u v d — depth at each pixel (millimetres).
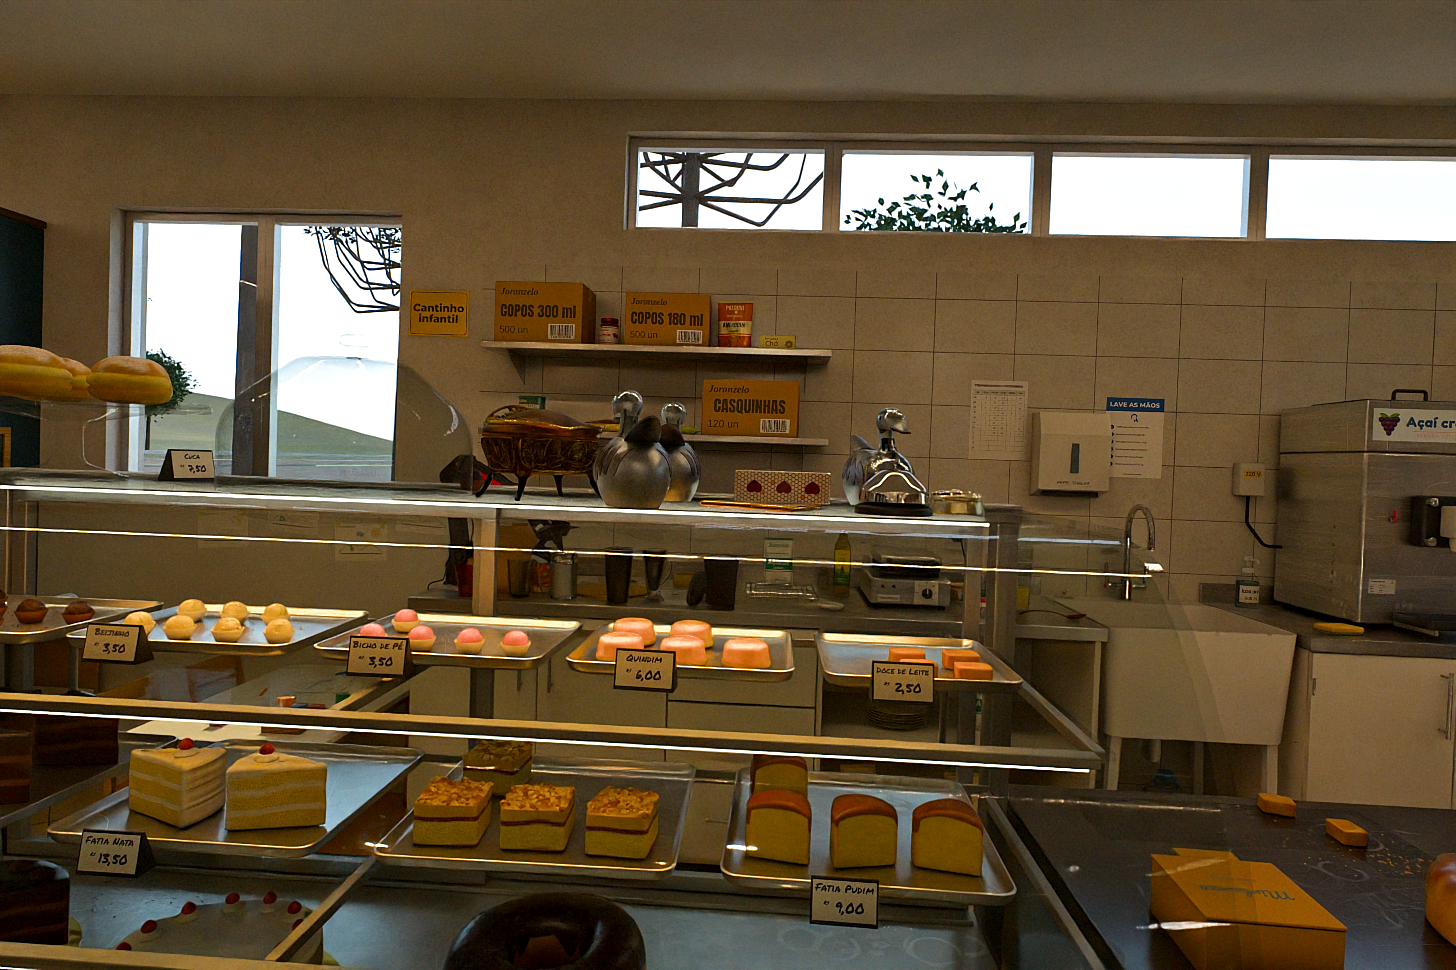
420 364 3228
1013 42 2645
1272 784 2488
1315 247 3017
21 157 3314
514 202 3195
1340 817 1127
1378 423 2555
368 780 1069
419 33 2718
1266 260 3028
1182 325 3050
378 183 3226
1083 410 3077
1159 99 3009
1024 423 3090
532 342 2924
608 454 832
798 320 3136
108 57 2965
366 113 3225
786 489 908
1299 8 2399
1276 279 3027
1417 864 995
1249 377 3039
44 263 3315
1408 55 2641
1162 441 3060
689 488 986
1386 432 2554
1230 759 2832
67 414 3319
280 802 924
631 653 870
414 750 1152
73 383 1031
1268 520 3043
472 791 931
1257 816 1120
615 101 3164
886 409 1014
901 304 3111
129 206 3298
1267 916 753
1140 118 3047
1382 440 2555
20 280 3218
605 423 3084
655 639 1071
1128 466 3069
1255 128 3023
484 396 3214
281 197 3251
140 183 3285
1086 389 3075
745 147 3212
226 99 3258
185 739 946
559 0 2492
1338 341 3018
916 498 864
